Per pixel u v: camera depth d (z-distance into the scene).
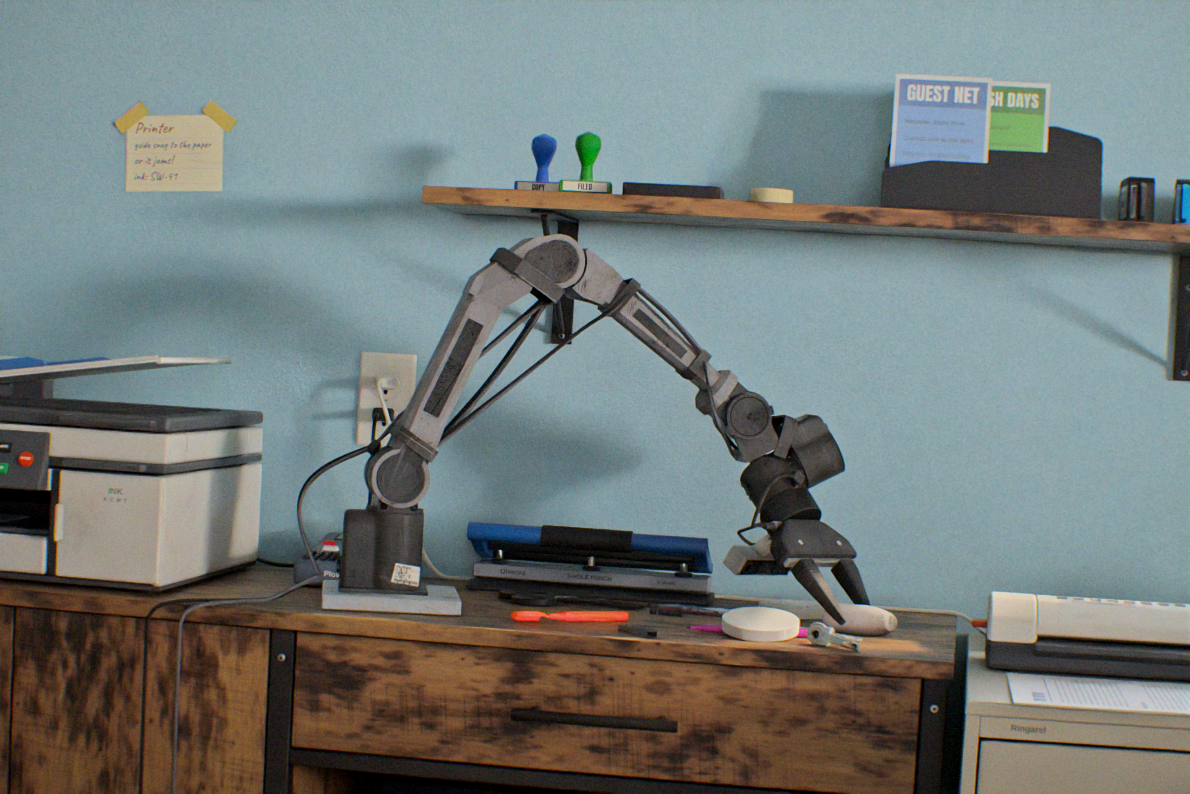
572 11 2.899
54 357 3.008
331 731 2.487
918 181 2.684
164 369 2.985
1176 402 2.795
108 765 2.526
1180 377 2.787
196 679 2.509
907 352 2.843
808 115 2.857
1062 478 2.817
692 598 2.773
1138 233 2.589
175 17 2.977
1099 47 2.802
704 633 2.501
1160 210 2.794
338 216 2.948
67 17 2.999
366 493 2.948
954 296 2.833
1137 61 2.795
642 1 2.885
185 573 2.612
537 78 2.907
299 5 2.951
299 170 2.954
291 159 2.956
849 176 2.850
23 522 2.632
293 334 2.959
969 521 2.835
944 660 2.379
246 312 2.968
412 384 2.931
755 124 2.867
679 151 2.881
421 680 2.471
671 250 2.885
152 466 2.531
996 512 2.830
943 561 2.840
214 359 2.764
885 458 2.849
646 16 2.885
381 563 2.559
